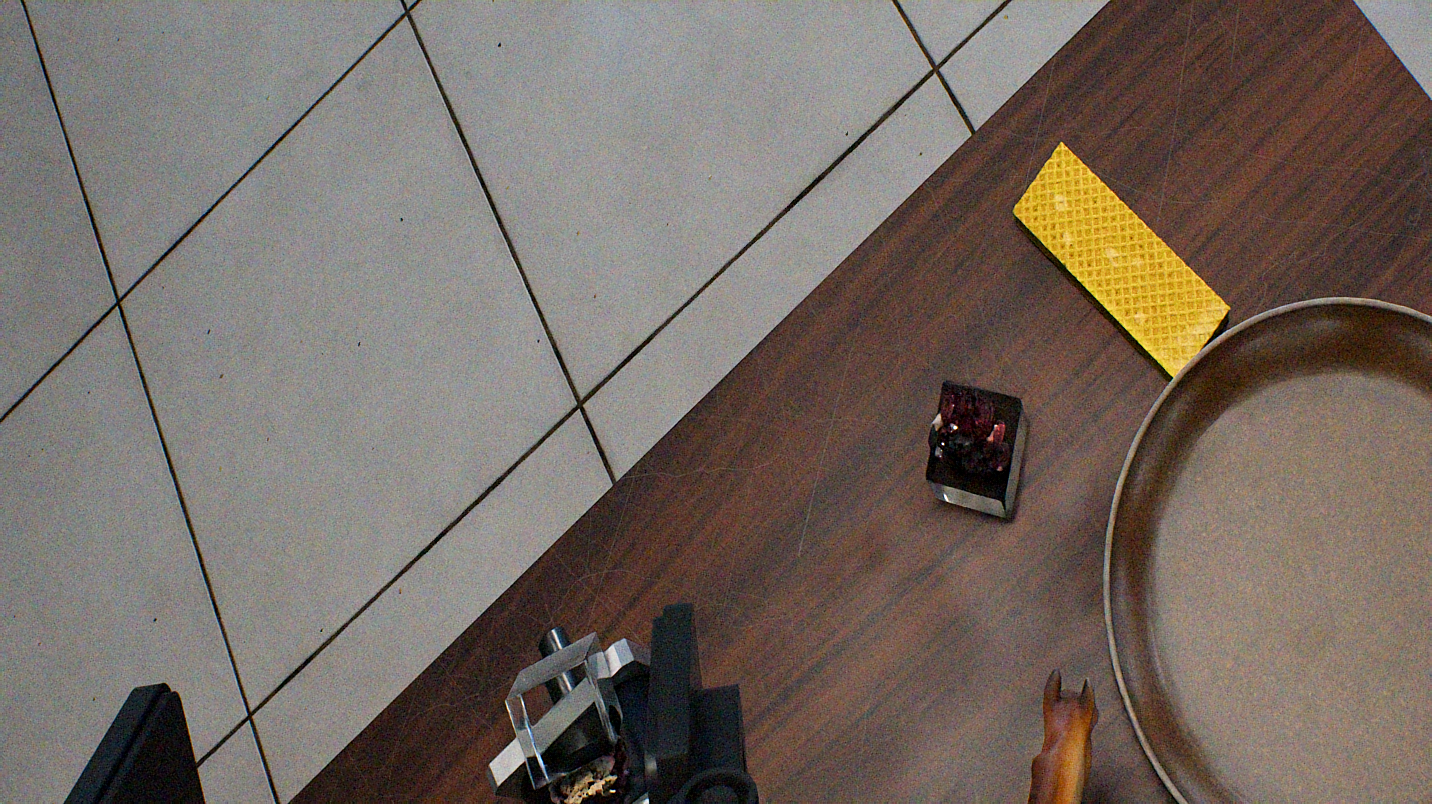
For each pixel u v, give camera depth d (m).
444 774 0.744
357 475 1.690
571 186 1.675
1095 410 0.670
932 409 0.697
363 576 1.658
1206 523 0.637
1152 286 0.661
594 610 0.735
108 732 0.227
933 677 0.669
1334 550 0.617
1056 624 0.656
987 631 0.665
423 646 1.611
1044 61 1.509
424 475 1.659
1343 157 0.657
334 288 1.759
